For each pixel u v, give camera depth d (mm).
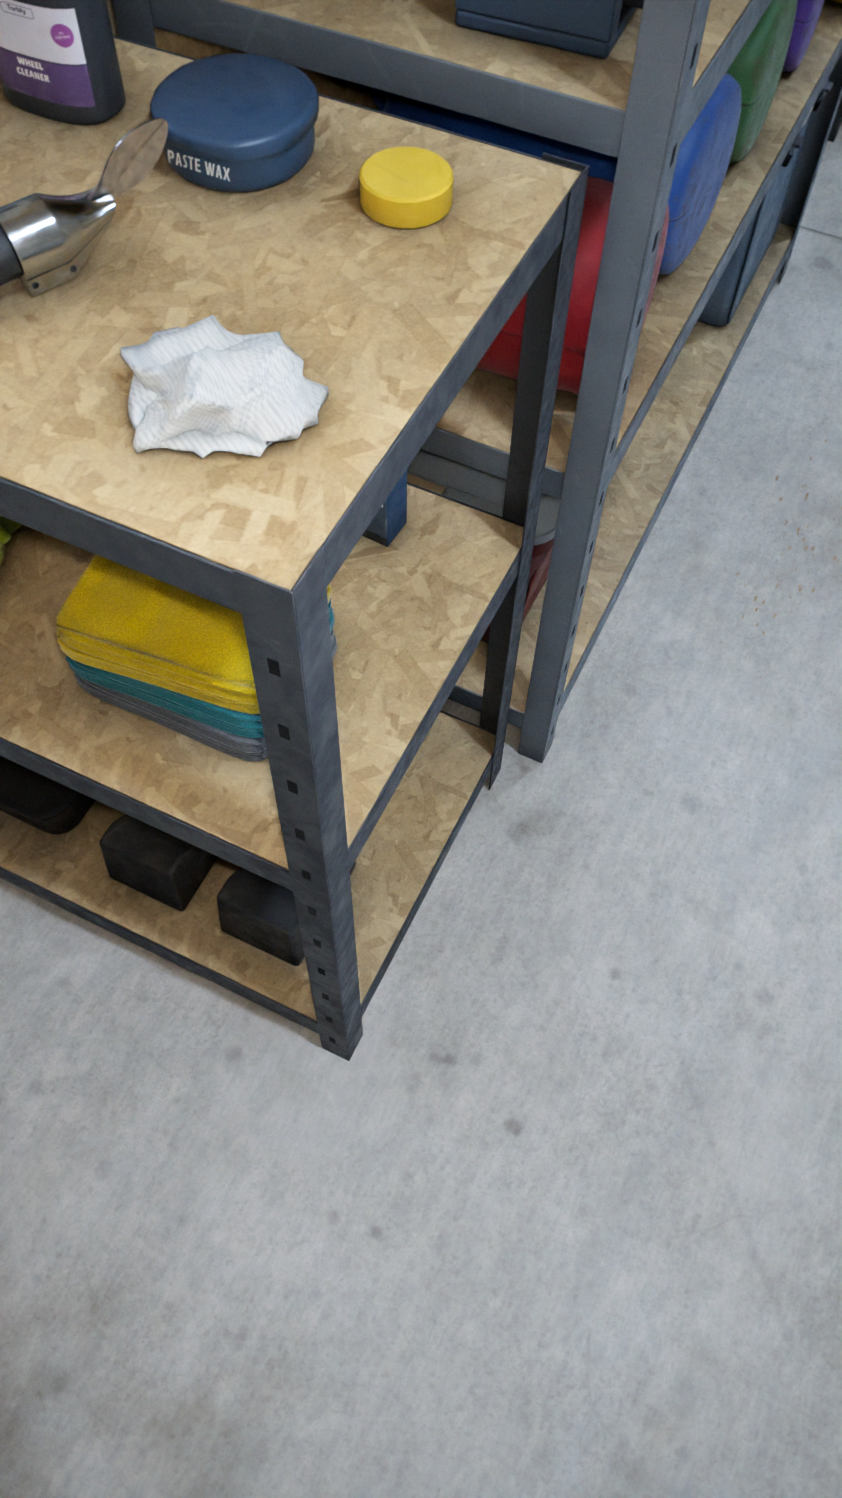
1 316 779
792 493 1933
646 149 882
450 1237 1323
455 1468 1205
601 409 1101
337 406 739
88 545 716
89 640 1004
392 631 1146
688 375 1931
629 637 1771
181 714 1047
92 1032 1439
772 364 2097
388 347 769
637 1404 1239
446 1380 1247
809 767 1657
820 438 2002
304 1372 1249
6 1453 1203
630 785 1636
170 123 824
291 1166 1361
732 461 1968
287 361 712
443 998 1470
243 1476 1197
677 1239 1326
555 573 1317
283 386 711
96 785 1051
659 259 1203
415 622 1152
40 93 883
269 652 719
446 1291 1294
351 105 917
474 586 1177
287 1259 1308
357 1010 1344
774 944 1516
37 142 884
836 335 2143
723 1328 1279
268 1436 1217
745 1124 1395
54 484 700
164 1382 1241
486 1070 1424
